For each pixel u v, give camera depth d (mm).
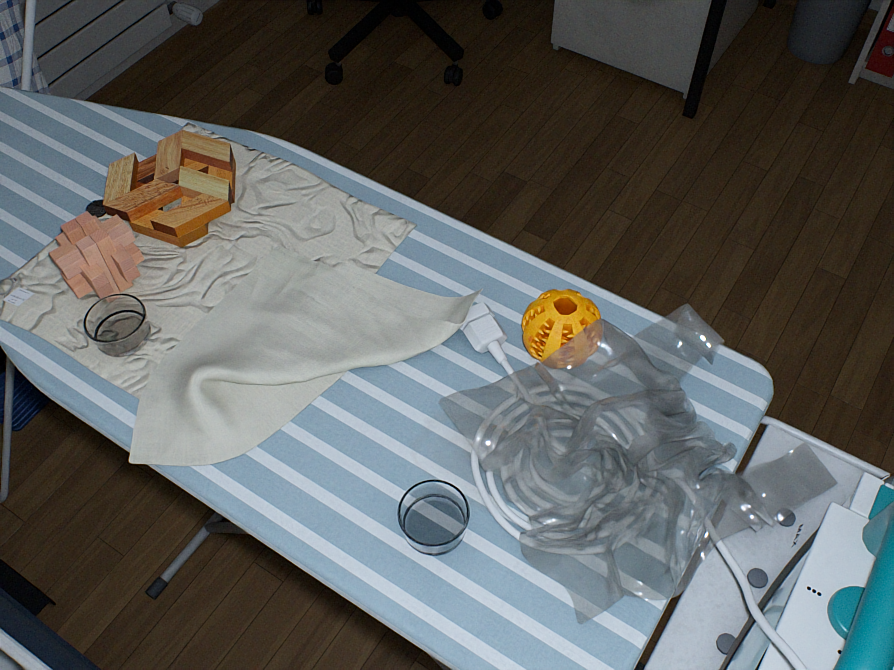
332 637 1524
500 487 704
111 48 2191
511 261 843
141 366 775
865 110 2321
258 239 863
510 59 2459
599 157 2222
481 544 676
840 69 2423
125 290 827
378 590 655
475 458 713
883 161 2206
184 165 904
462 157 2227
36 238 868
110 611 1554
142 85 2412
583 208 2119
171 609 1555
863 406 1785
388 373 769
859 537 615
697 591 668
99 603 1562
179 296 822
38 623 1246
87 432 1769
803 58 2444
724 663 626
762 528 697
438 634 636
